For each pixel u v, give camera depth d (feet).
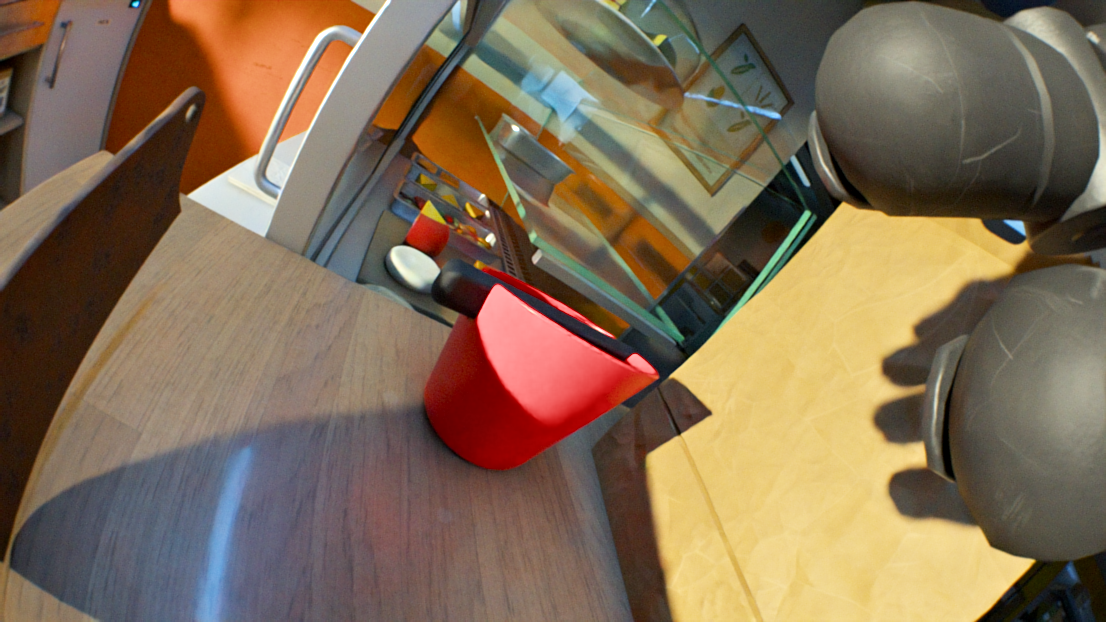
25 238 0.200
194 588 0.244
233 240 0.656
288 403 0.531
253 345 0.547
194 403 0.397
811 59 4.166
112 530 0.199
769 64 4.120
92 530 0.174
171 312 0.443
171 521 0.273
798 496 0.535
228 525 0.332
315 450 0.511
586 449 1.043
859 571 0.382
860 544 0.404
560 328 0.527
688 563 0.627
